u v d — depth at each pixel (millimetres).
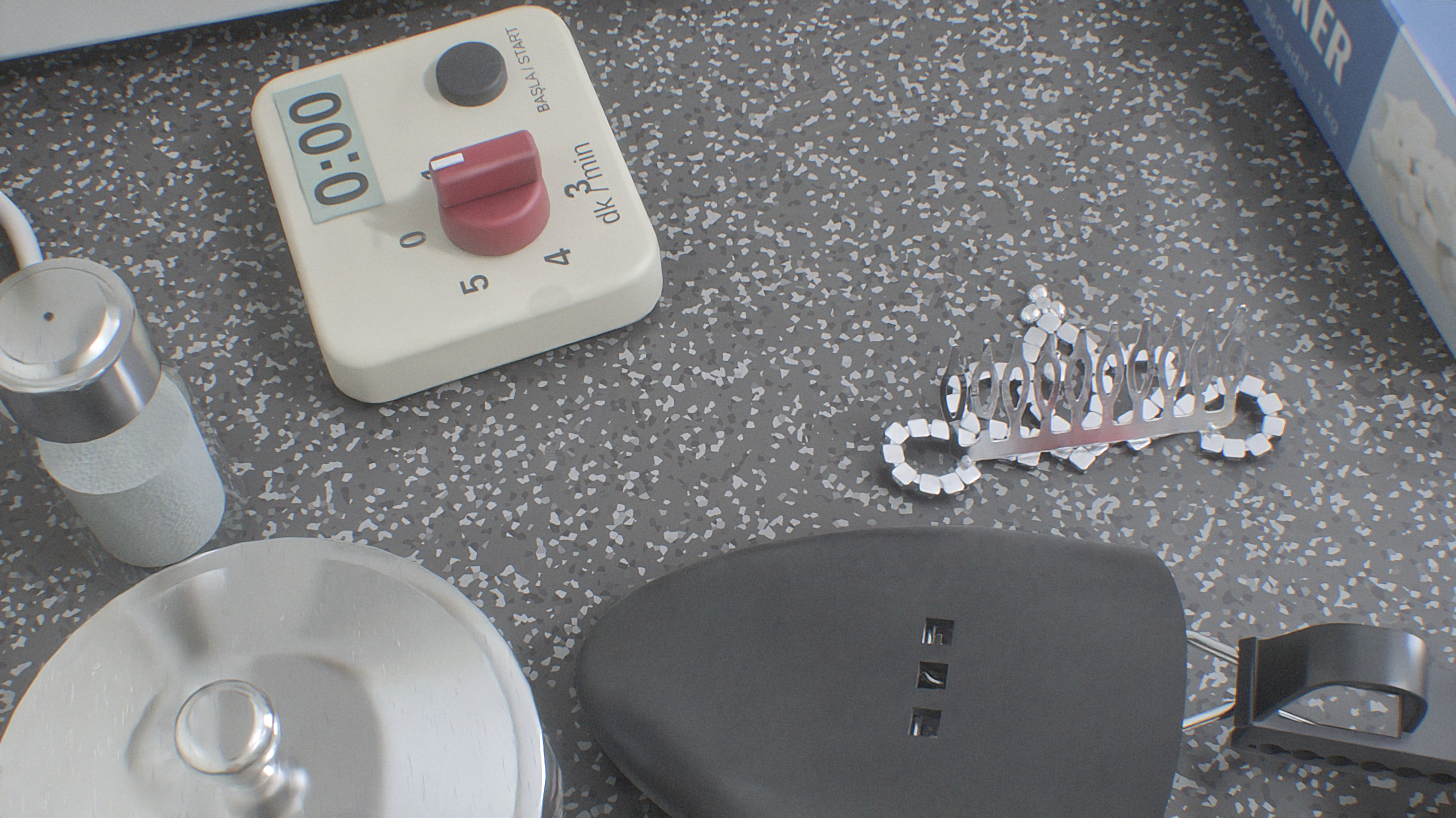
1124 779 378
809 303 493
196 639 372
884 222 505
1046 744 384
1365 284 488
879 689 396
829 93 527
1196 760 427
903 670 397
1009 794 381
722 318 492
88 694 370
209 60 544
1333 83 496
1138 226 500
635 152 520
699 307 494
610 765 433
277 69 541
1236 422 469
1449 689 399
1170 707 382
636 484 469
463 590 457
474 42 506
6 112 537
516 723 367
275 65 542
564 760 434
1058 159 512
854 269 498
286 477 474
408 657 369
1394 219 484
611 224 481
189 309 501
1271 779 424
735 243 503
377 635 372
